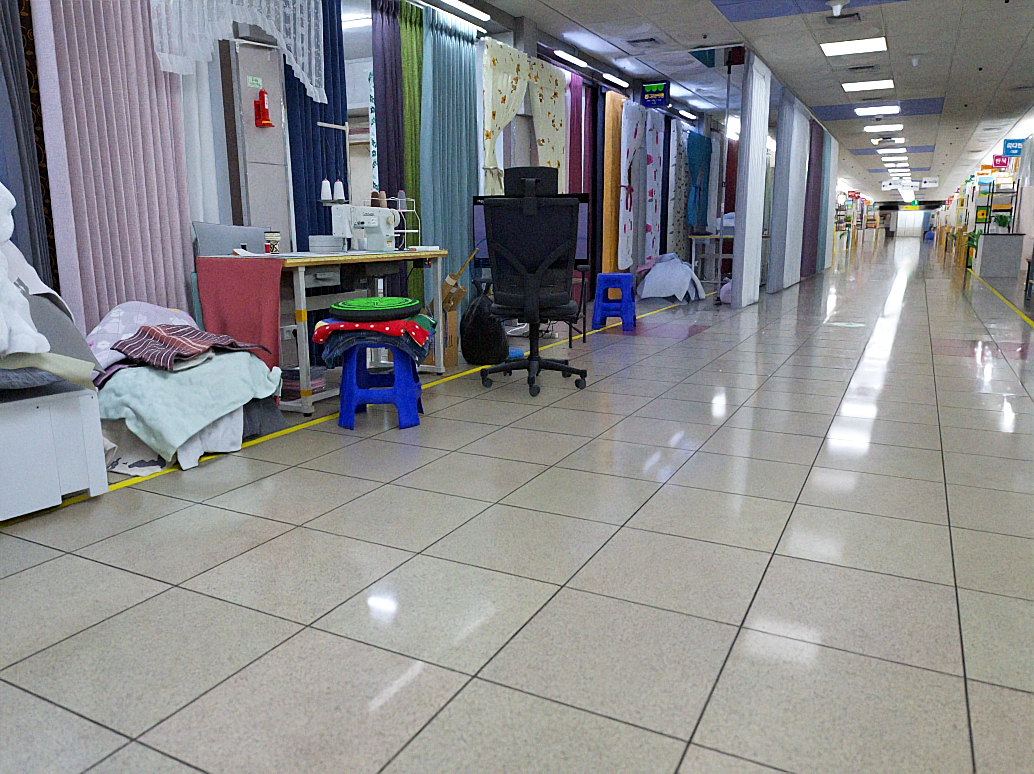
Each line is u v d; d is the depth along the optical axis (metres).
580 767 1.269
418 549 2.133
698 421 3.525
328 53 4.509
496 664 1.569
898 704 1.431
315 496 2.561
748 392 4.138
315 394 3.930
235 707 1.432
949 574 1.964
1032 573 1.968
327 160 4.607
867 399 3.957
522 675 1.530
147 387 2.887
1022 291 10.396
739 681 1.506
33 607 1.816
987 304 8.701
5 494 2.281
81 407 2.440
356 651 1.620
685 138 11.363
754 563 2.034
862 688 1.481
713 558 2.066
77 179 3.247
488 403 3.909
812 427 3.409
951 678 1.512
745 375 4.612
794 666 1.557
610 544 2.161
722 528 2.271
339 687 1.493
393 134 5.301
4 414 2.255
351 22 5.951
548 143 6.919
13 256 2.367
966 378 4.488
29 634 1.695
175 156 3.686
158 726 1.379
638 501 2.499
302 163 4.394
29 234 3.213
